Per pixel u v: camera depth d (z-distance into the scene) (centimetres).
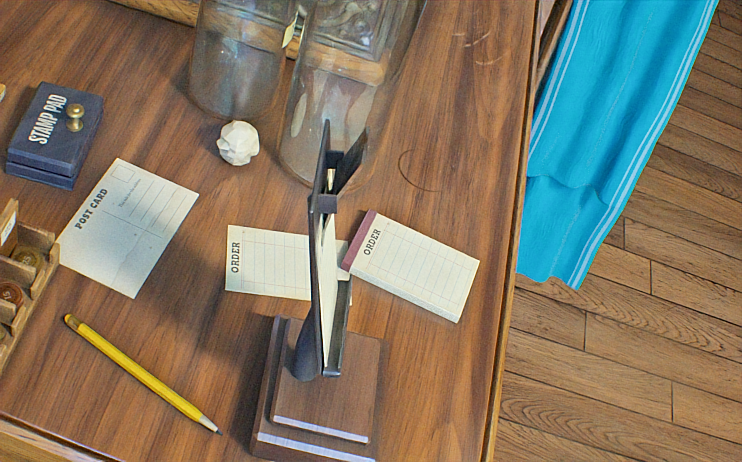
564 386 239.1
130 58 106.9
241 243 92.8
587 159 189.9
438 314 93.2
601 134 186.8
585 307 259.2
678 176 309.5
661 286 272.4
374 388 80.8
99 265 86.7
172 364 82.0
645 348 254.6
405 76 116.9
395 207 101.5
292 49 111.5
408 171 105.7
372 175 103.9
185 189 95.6
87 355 80.3
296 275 91.9
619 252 277.3
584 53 175.4
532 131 188.2
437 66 120.0
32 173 90.7
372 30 109.9
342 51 111.8
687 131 328.5
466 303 95.1
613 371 246.4
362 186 102.4
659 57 172.6
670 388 247.2
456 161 108.8
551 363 243.1
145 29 110.9
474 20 129.2
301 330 76.8
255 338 86.1
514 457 221.3
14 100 98.0
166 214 92.8
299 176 101.0
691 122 333.1
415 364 88.6
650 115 178.8
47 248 84.2
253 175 99.4
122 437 76.0
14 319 77.6
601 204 202.1
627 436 233.2
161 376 80.9
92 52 106.0
